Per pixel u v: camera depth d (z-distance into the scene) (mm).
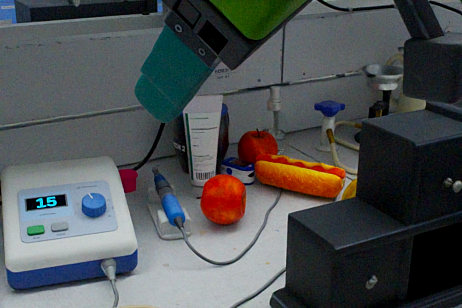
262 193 1036
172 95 326
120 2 1532
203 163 987
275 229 924
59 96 1008
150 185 1057
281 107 1260
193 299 760
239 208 898
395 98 1418
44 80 987
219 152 1075
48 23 1407
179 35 292
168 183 964
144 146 1129
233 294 771
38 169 879
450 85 242
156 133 1133
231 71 1159
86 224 796
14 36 1376
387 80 1186
